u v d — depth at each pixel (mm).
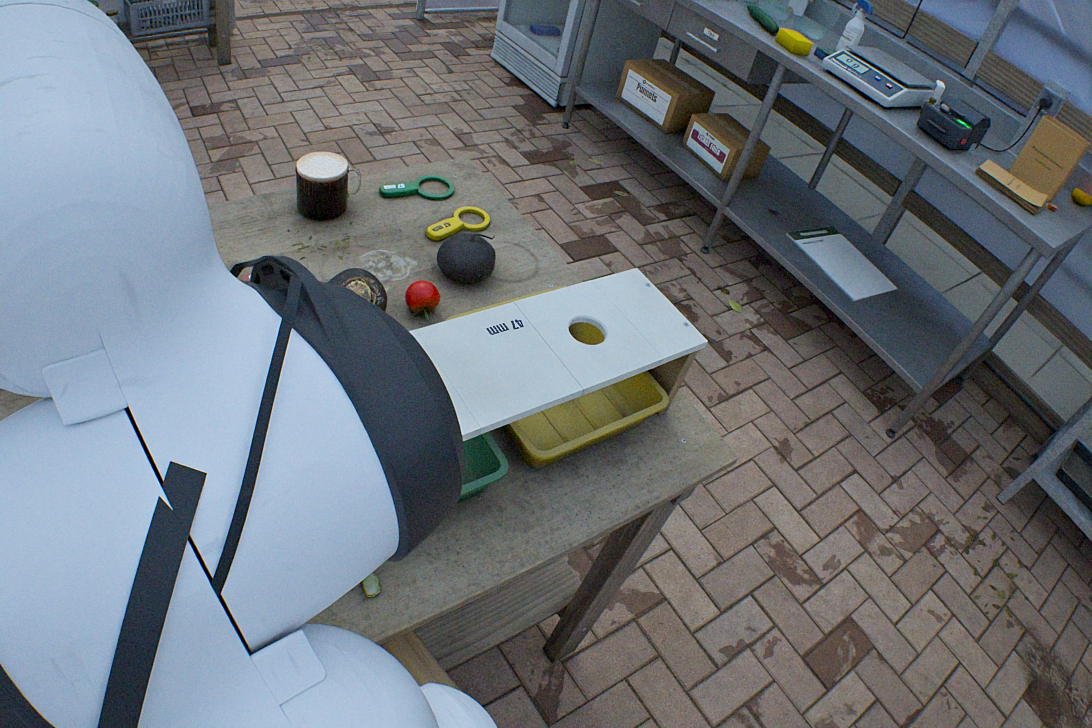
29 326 146
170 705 169
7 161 132
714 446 914
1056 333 2174
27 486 150
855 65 2007
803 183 2896
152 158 161
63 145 141
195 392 180
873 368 2456
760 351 2379
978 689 1570
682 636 1563
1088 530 1820
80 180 143
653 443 896
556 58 3228
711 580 1688
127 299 162
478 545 741
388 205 1147
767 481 1960
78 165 142
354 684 202
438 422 223
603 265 2533
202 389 181
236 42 3359
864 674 1561
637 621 1572
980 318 1810
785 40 2134
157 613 156
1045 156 1745
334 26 3719
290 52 3362
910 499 2021
